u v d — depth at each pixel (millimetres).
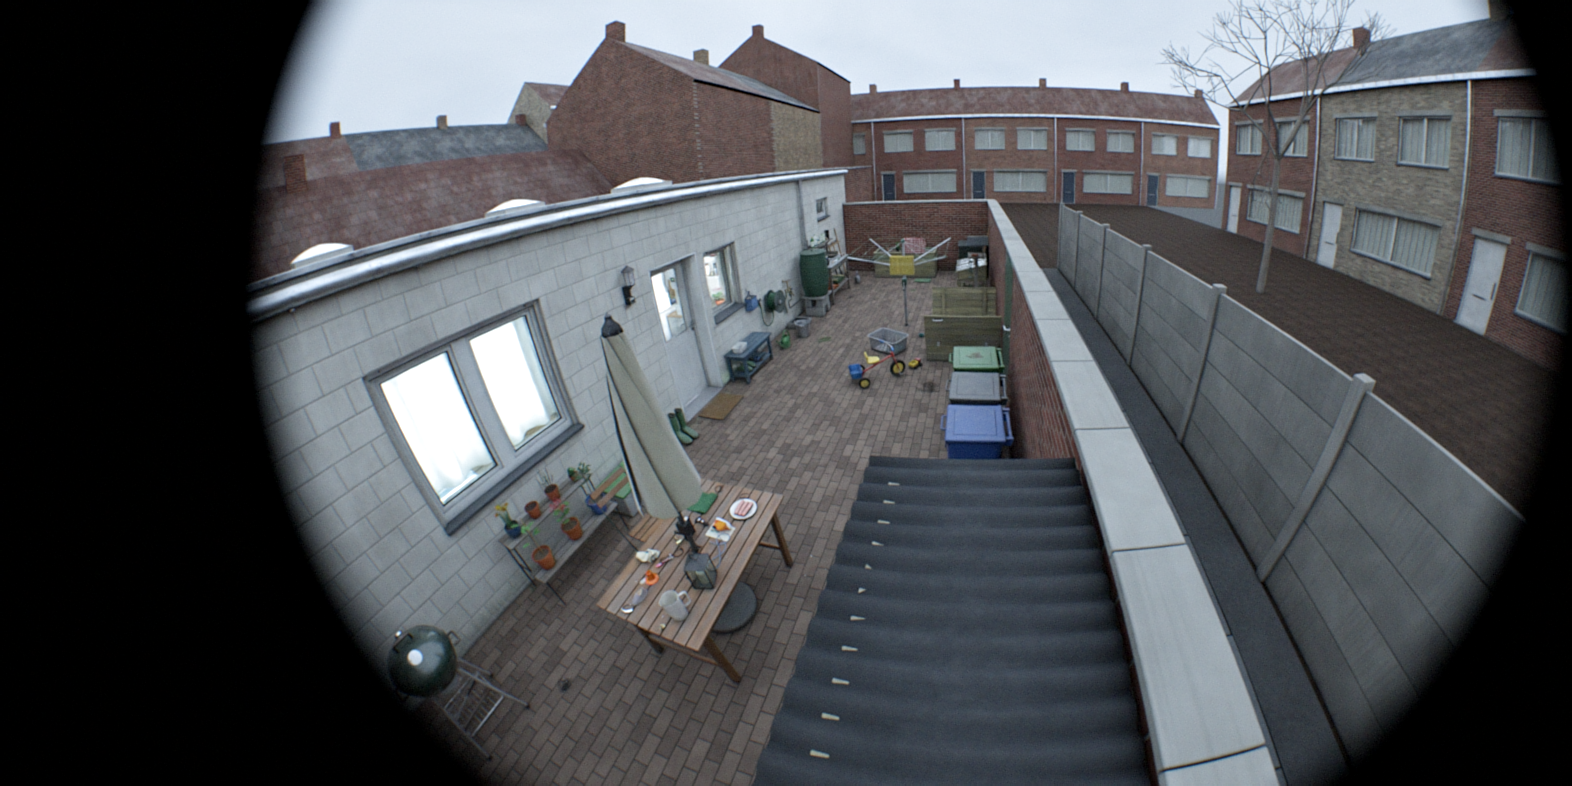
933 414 4891
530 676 1412
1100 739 515
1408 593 863
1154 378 4768
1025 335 3304
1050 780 454
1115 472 1245
